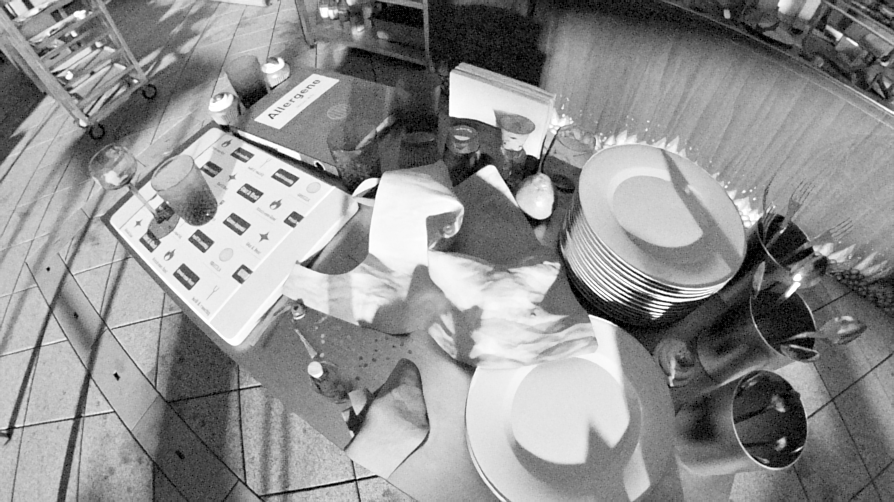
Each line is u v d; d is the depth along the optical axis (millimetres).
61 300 1406
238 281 515
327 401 451
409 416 414
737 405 417
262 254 540
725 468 342
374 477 1129
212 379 1269
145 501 1006
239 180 623
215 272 522
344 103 714
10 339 1274
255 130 675
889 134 962
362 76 2310
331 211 584
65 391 1179
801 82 1068
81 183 1850
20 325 1318
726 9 1133
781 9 2110
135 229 565
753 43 1084
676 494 390
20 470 982
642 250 430
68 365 1240
